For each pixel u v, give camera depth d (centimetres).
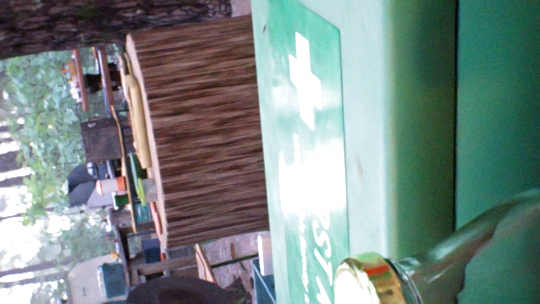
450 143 32.9
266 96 50.2
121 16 510.2
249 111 323.0
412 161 32.7
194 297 11.3
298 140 44.4
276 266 55.9
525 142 33.8
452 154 33.1
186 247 995.9
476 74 32.1
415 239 34.1
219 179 323.8
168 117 317.2
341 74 35.6
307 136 42.5
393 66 31.1
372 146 33.4
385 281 22.1
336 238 40.5
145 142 340.4
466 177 33.6
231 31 341.1
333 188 39.6
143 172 377.9
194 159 319.1
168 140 316.3
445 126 32.5
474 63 31.9
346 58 34.6
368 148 33.9
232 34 338.7
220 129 320.2
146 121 334.2
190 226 334.2
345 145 36.8
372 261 22.8
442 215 34.0
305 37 39.8
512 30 31.8
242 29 341.8
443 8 30.7
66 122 1481.0
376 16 30.7
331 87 37.2
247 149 322.8
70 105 1443.4
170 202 322.5
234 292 634.9
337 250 40.7
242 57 329.8
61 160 1489.4
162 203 326.2
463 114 32.5
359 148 35.0
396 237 33.9
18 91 1366.8
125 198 650.2
